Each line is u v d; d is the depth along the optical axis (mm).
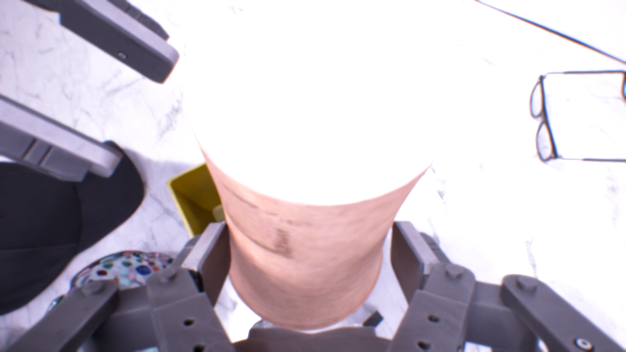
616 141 489
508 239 435
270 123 81
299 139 79
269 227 93
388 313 402
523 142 493
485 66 553
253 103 84
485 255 427
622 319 393
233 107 83
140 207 467
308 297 155
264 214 86
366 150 79
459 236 438
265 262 129
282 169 76
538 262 422
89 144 105
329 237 94
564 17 558
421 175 81
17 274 367
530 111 513
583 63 550
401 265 132
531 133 499
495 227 442
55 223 392
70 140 102
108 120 529
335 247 104
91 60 582
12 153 97
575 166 475
